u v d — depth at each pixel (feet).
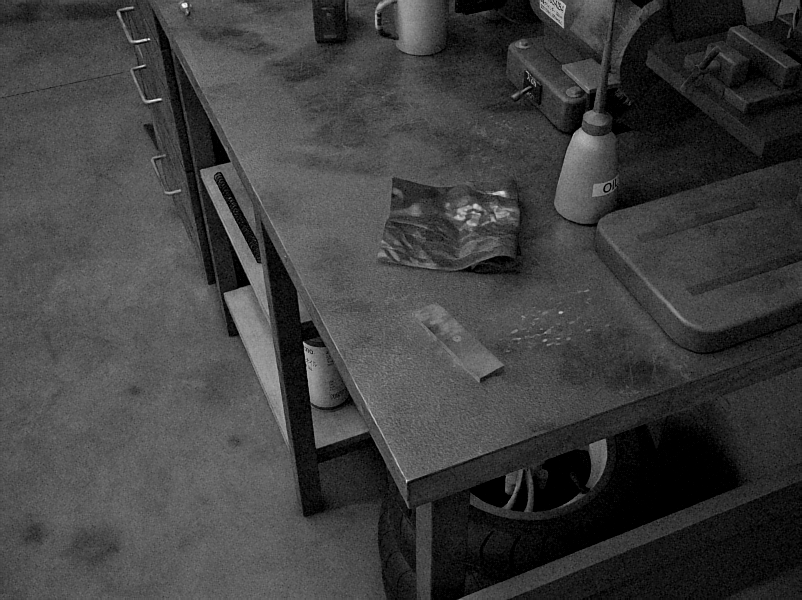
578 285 3.312
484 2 4.399
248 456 6.285
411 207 3.601
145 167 8.708
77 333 7.148
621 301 3.250
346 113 4.141
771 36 2.920
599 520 4.353
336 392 5.875
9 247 7.898
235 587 5.587
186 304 7.364
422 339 3.131
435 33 4.435
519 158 3.876
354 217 3.608
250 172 3.830
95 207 8.280
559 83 3.983
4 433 6.455
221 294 6.808
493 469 2.856
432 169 3.828
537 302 3.252
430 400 2.938
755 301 3.074
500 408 2.910
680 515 3.355
